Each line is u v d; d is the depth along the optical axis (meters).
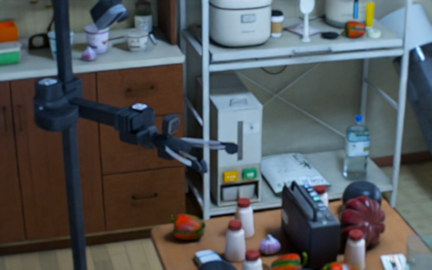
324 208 2.460
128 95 3.610
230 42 3.653
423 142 4.627
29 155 3.598
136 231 3.932
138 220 3.849
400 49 3.857
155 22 3.972
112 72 3.553
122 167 3.730
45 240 3.792
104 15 2.632
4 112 3.462
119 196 3.780
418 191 4.364
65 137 2.822
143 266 3.752
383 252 2.520
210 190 4.047
